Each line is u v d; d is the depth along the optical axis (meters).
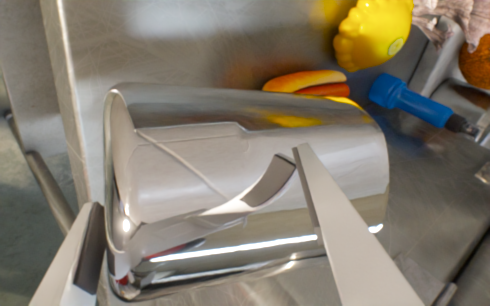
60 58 0.197
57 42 0.192
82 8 0.180
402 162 0.385
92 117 0.219
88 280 0.107
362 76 0.452
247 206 0.113
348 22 0.333
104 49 0.200
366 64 0.362
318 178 0.099
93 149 0.233
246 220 0.113
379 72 0.482
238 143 0.115
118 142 0.102
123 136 0.103
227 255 0.115
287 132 0.123
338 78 0.346
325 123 0.133
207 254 0.111
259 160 0.116
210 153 0.110
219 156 0.111
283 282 0.227
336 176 0.127
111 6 0.190
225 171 0.110
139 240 0.100
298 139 0.122
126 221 0.098
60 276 0.103
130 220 0.098
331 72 0.345
